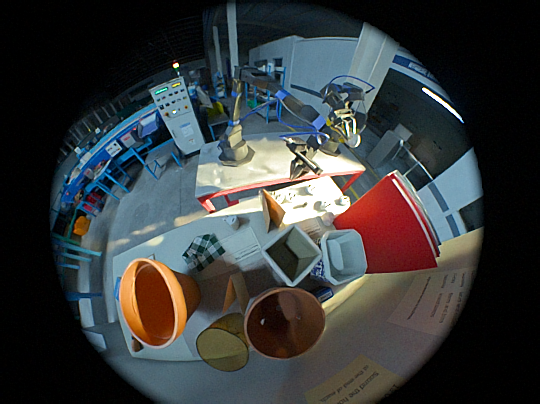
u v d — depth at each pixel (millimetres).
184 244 407
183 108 1135
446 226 725
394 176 200
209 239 422
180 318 156
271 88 229
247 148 576
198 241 403
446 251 110
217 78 8129
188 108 1177
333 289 357
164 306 250
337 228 452
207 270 374
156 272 255
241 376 143
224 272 376
